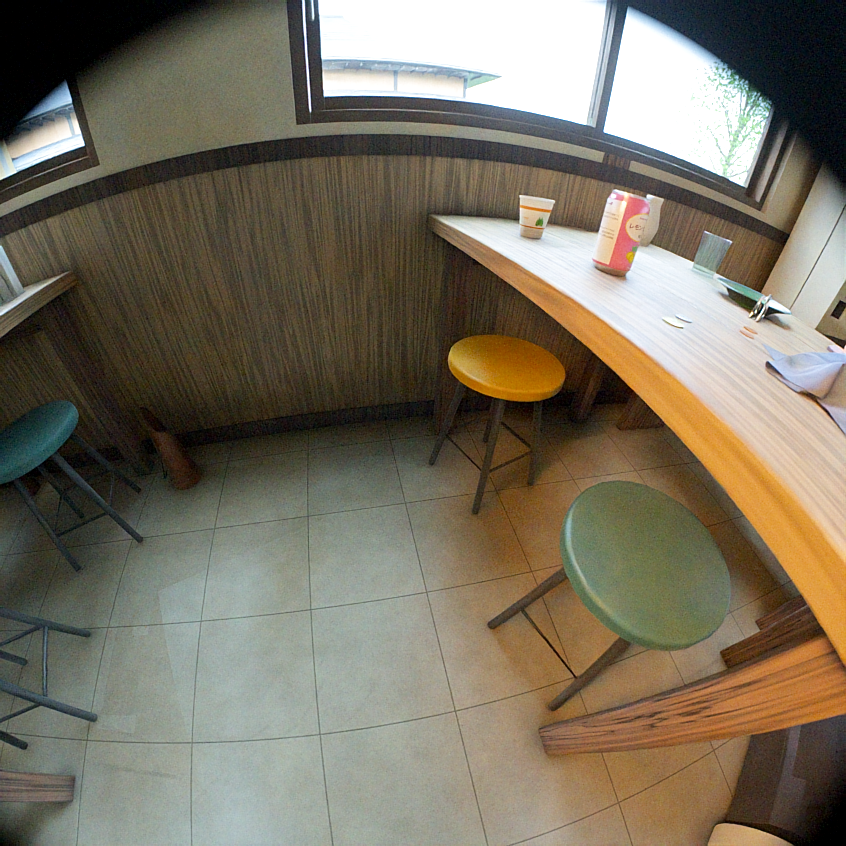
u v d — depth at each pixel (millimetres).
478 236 561
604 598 414
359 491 1091
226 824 510
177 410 1099
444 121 632
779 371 256
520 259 445
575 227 840
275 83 496
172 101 465
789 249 840
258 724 651
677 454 1254
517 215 824
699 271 633
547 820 531
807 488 156
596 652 762
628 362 282
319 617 824
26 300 515
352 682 725
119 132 475
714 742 588
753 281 1025
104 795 501
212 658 738
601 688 704
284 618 817
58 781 462
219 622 799
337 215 763
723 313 393
